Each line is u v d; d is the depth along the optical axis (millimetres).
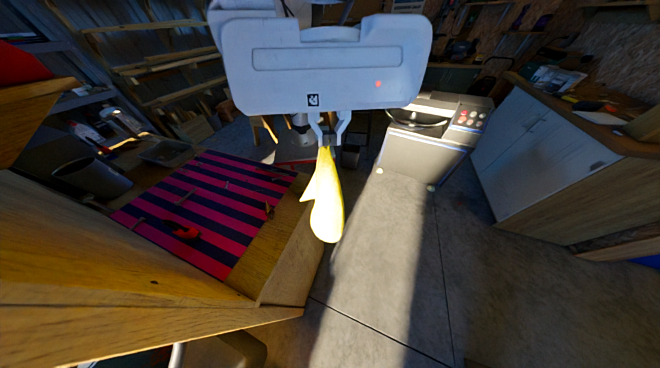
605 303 982
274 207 531
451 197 1581
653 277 1065
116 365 619
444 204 1527
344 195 1648
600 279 1068
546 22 1811
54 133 556
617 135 782
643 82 1065
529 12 1906
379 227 1387
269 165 685
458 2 1869
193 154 768
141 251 291
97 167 535
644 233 919
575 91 1194
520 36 2054
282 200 553
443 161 1350
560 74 1123
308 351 887
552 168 1000
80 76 1659
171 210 538
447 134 1225
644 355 832
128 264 192
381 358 859
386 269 1157
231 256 425
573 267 1122
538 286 1054
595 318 937
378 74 148
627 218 919
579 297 1006
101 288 118
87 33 1401
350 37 122
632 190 815
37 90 268
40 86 269
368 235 1340
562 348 860
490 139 1610
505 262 1160
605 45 1313
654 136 717
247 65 132
